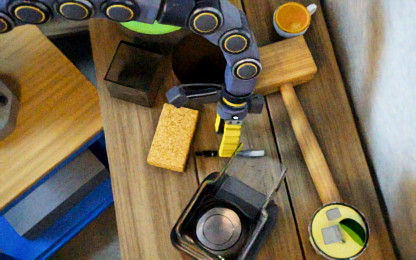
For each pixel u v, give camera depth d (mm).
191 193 1015
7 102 1195
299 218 1004
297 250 986
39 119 1233
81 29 1575
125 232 990
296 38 1052
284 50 1044
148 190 1015
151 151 1008
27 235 1587
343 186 1024
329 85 1088
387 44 888
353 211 914
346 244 897
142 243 985
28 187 1191
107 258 1786
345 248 895
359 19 987
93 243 1801
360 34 994
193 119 1030
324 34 1123
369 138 1043
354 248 895
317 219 909
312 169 1007
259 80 1027
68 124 1230
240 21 810
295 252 985
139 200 1009
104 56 1099
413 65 812
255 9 1139
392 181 971
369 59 973
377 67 944
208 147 1044
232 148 964
